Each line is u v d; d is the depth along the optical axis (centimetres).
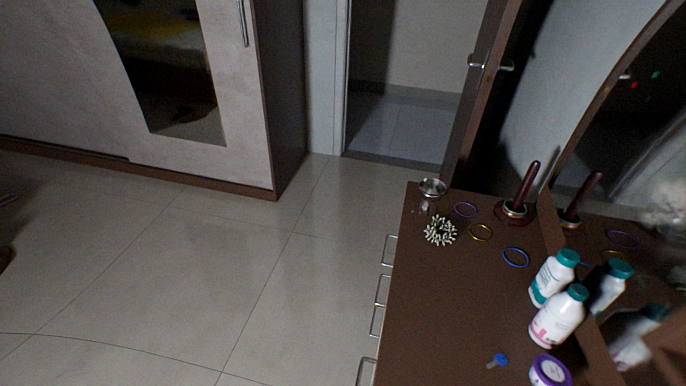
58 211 211.1
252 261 187.6
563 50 124.5
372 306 170.1
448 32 306.0
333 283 179.0
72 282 175.5
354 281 180.4
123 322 160.3
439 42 312.7
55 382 144.4
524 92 158.2
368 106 329.5
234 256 189.7
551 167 113.1
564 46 124.5
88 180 232.9
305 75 231.2
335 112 242.8
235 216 212.6
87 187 227.7
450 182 165.3
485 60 132.7
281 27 181.6
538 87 141.0
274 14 171.1
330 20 206.1
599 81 95.9
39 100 224.6
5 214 208.8
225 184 224.2
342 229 207.7
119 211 212.5
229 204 220.4
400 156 268.4
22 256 187.4
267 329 159.4
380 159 264.4
